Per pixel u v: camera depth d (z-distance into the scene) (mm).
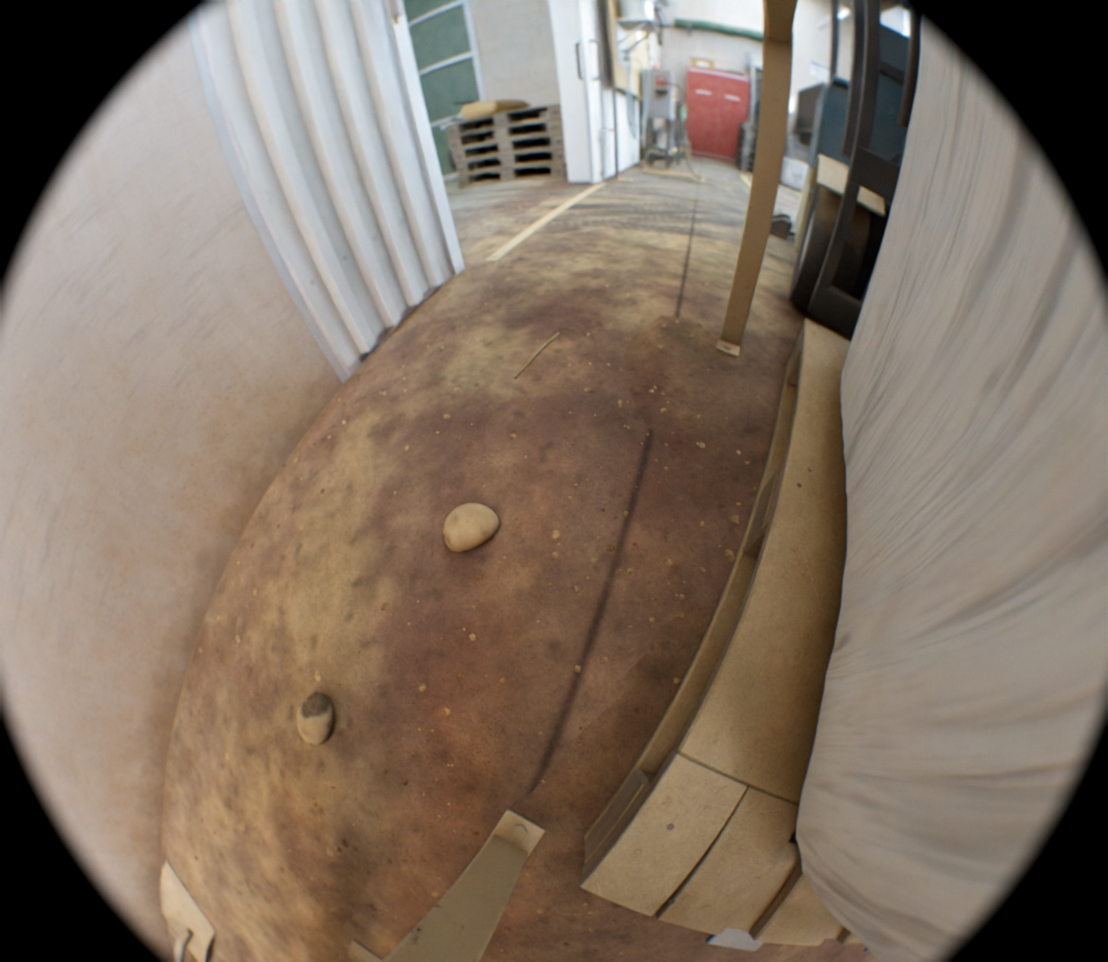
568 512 556
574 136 1681
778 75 184
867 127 181
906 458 183
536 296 930
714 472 564
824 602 301
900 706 105
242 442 561
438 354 824
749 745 244
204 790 280
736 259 1051
